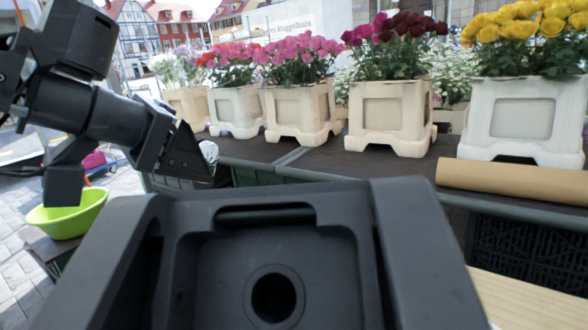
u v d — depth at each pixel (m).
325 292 0.085
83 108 0.285
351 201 0.078
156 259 0.094
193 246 0.091
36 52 0.245
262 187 0.087
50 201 0.294
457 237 1.877
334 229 0.083
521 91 0.776
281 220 0.082
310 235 0.092
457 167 0.735
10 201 3.476
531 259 0.722
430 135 1.046
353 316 0.082
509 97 0.795
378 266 0.083
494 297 0.518
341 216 0.077
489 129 0.870
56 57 0.263
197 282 0.092
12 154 4.169
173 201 0.089
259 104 1.578
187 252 0.087
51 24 0.257
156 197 0.081
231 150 1.347
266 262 0.091
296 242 0.092
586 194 0.597
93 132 0.299
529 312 0.482
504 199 0.699
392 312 0.078
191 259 0.089
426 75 0.996
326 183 0.084
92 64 0.284
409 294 0.050
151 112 0.324
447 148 1.044
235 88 1.426
